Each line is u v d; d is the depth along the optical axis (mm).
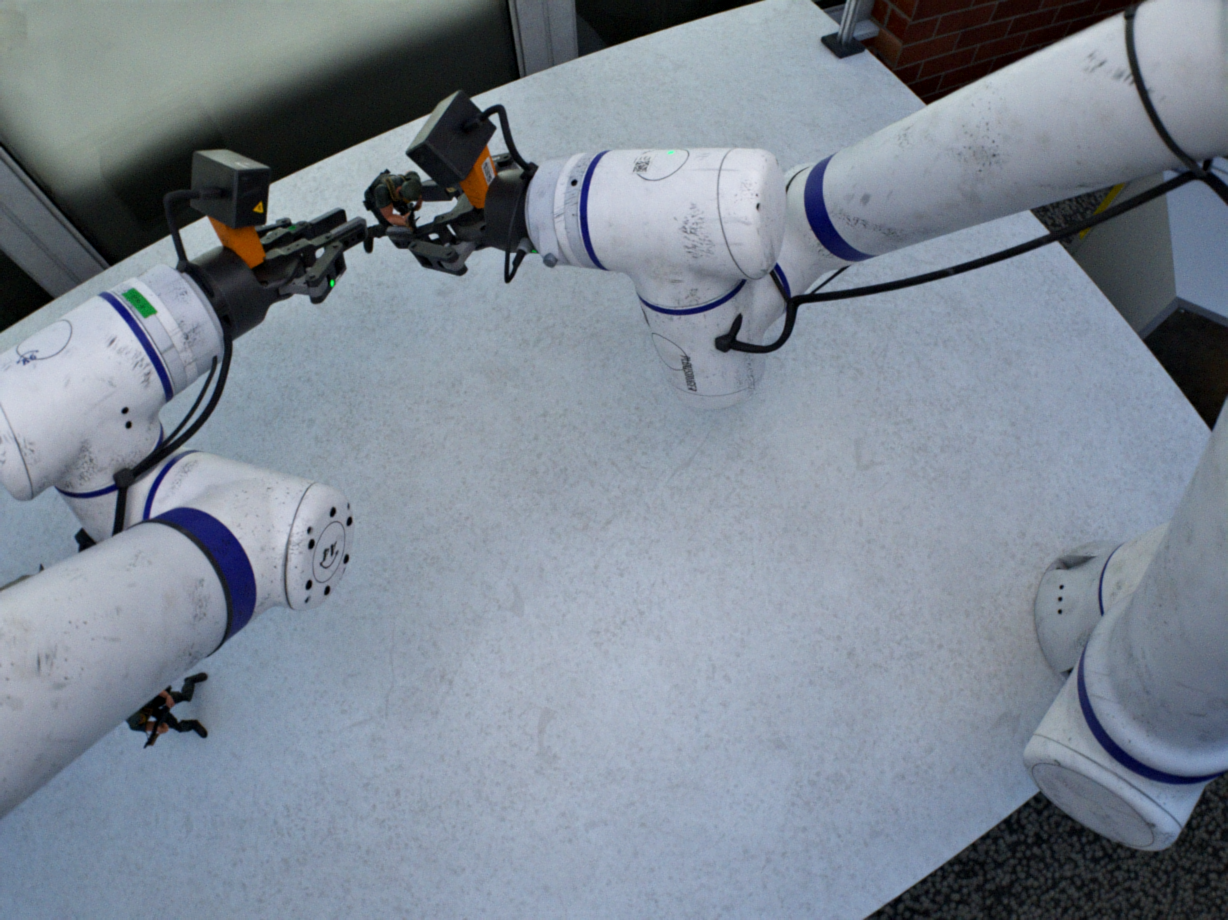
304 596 510
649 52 1183
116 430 469
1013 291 986
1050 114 370
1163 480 872
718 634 811
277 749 764
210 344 514
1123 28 317
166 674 375
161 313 477
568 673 797
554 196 553
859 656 798
